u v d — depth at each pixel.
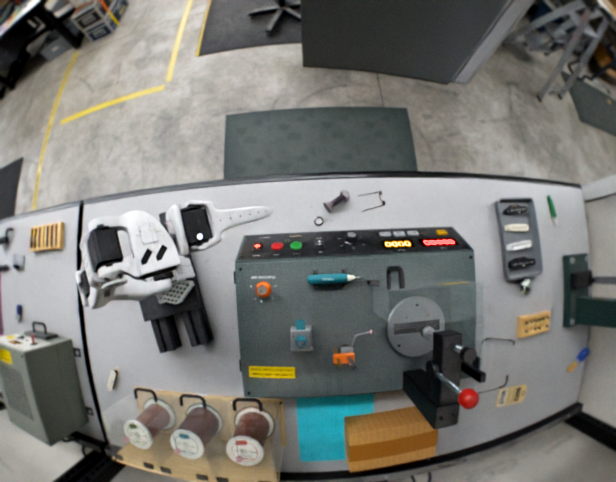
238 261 0.451
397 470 0.477
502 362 0.513
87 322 0.546
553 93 1.356
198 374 0.531
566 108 1.345
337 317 0.439
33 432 0.352
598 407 0.435
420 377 0.390
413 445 0.438
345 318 0.439
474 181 0.543
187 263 0.455
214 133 1.382
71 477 0.346
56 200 1.395
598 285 0.539
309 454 0.509
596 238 0.548
